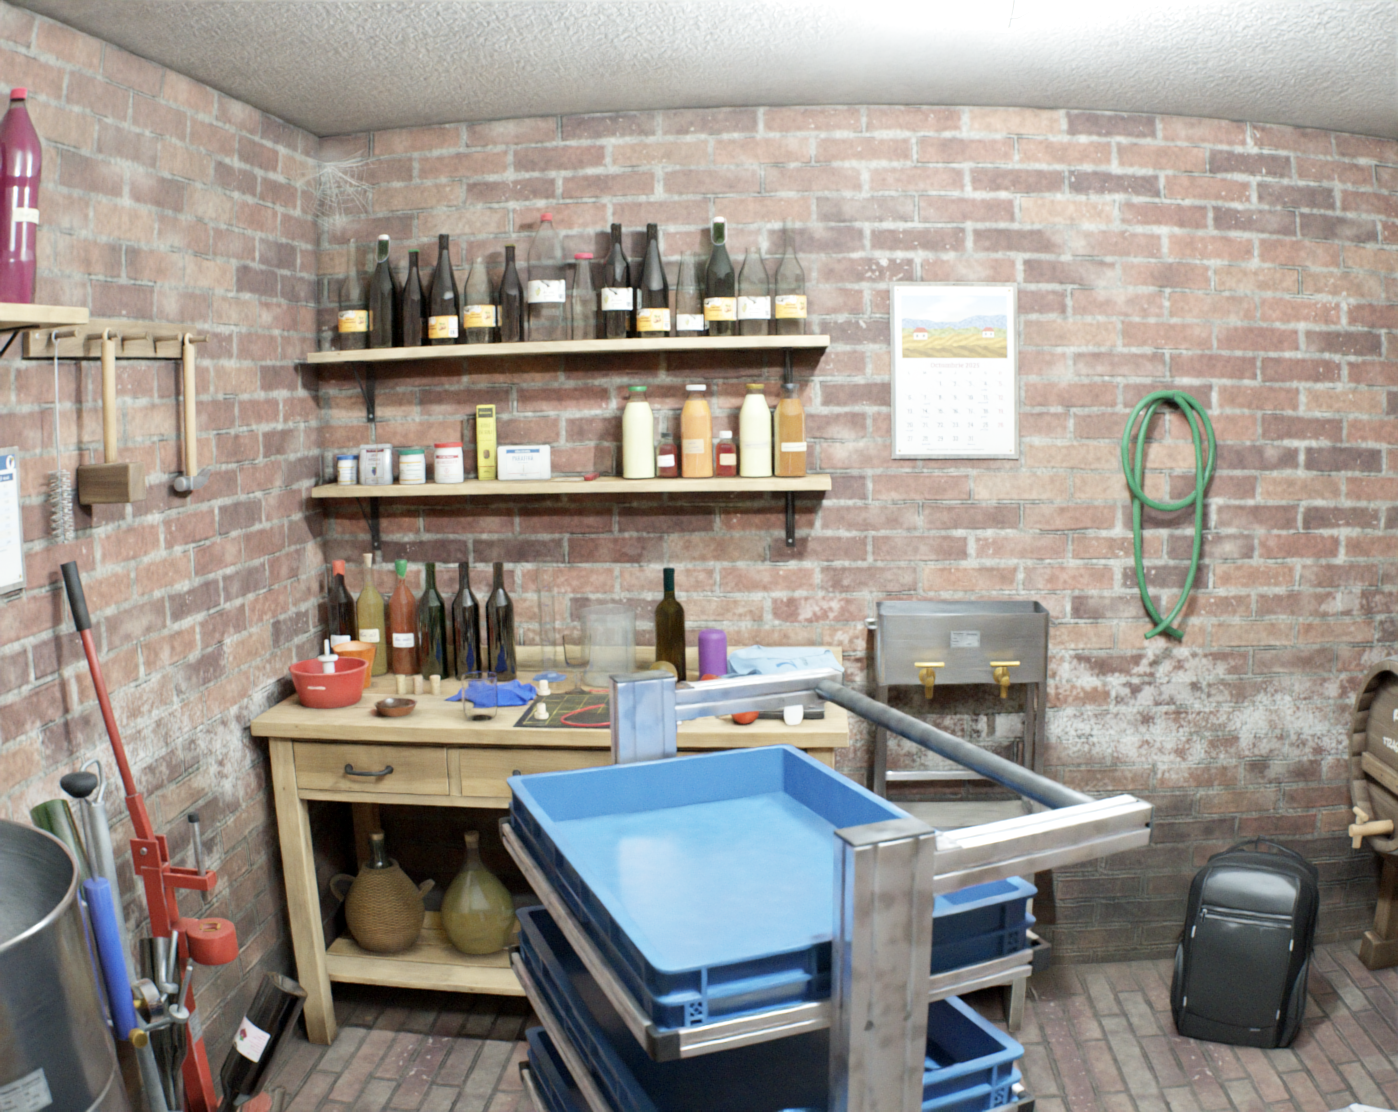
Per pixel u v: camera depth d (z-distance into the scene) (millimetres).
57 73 1848
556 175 3126
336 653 3049
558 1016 1445
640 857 1481
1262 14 2010
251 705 2813
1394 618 3103
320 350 3235
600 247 3142
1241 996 2710
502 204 3146
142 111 2189
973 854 1081
